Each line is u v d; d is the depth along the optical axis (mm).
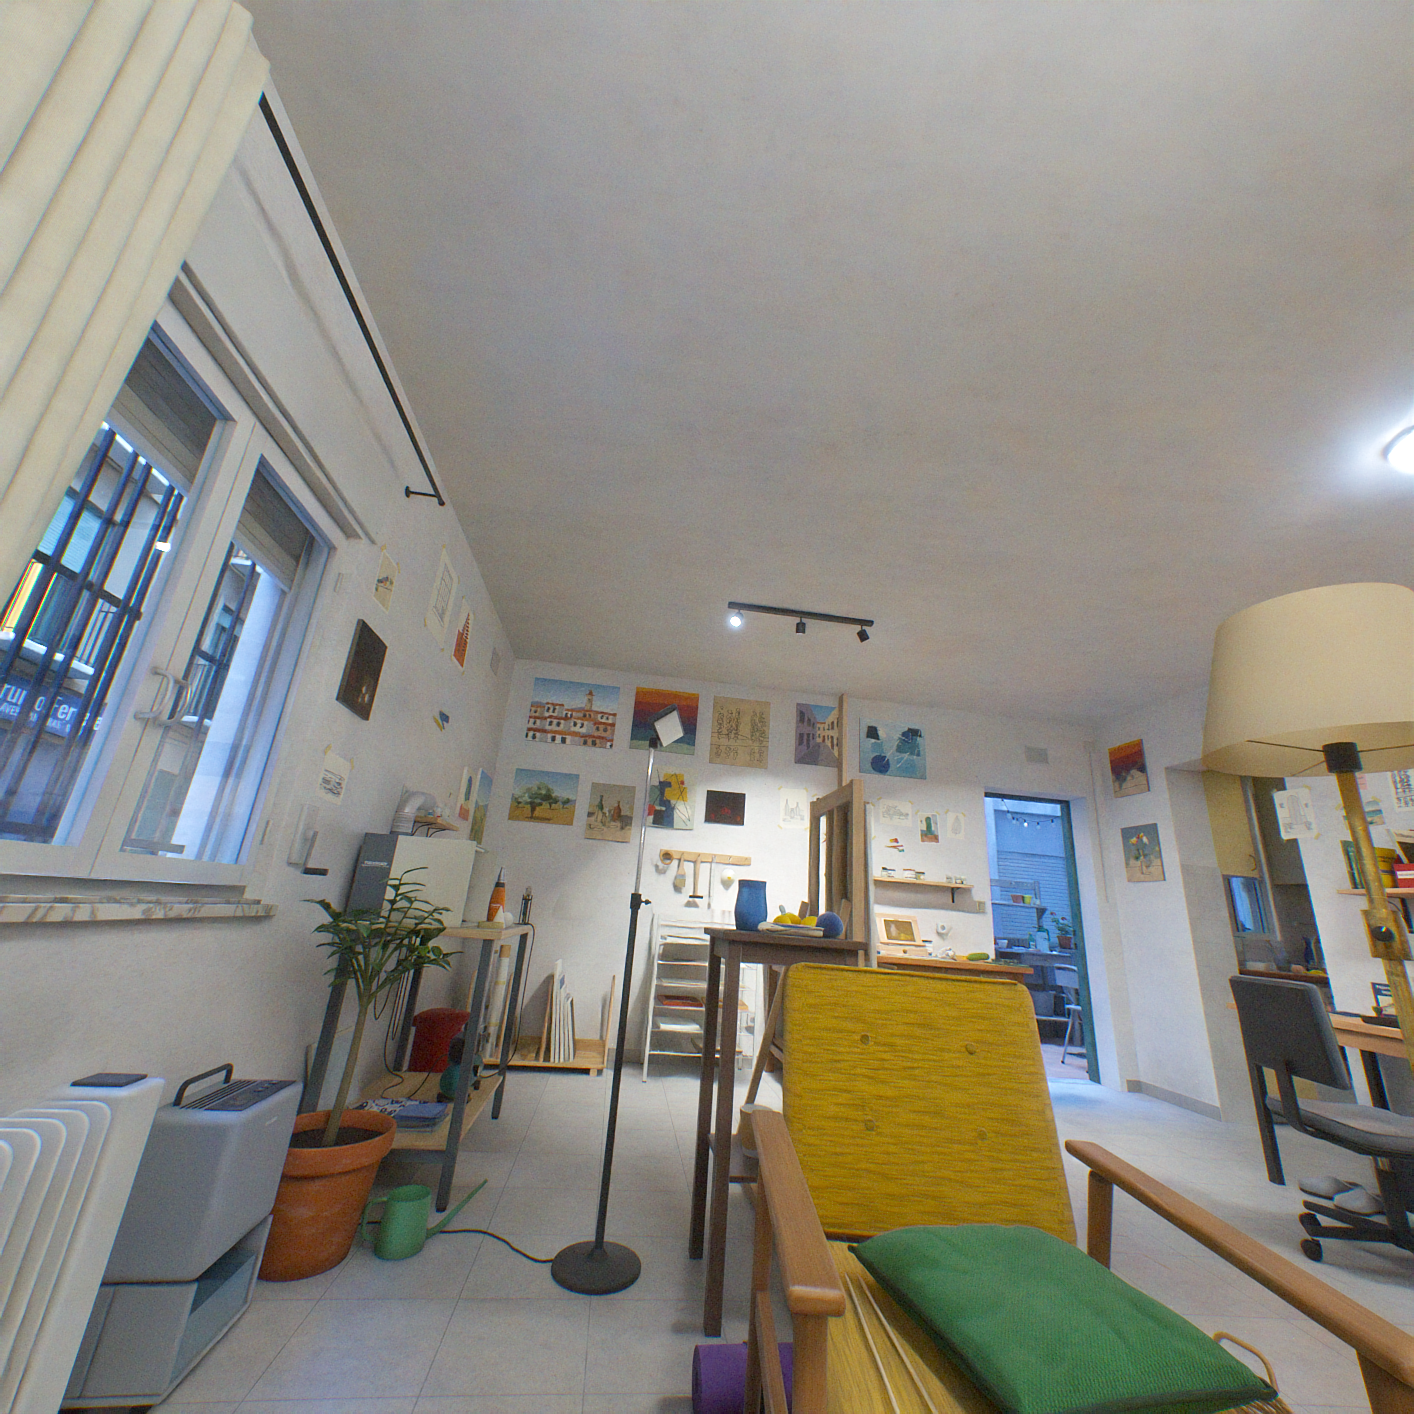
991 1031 1346
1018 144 1500
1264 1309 1896
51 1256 996
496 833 4473
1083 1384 727
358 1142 1863
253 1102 1424
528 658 4852
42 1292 983
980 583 3337
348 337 1936
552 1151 2588
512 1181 2290
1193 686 4424
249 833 1764
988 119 1459
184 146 1022
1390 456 2304
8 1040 1106
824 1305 678
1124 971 4794
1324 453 2335
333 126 1574
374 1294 1610
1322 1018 2287
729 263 1810
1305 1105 2455
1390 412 2149
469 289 1950
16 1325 938
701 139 1533
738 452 2531
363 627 2196
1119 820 5010
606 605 3899
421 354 2197
